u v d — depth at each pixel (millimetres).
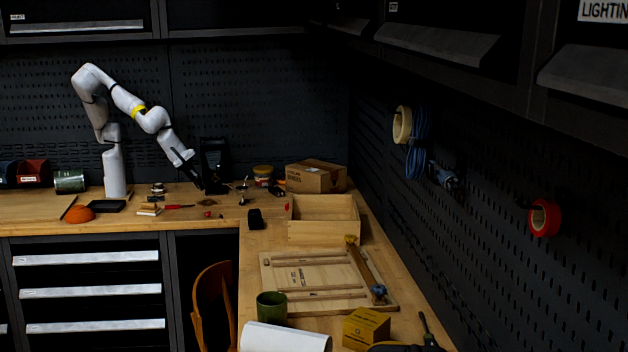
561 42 515
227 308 2217
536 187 953
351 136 2651
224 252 2312
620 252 742
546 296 935
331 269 1760
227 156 2713
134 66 2565
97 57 2549
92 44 2530
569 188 854
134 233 2277
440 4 827
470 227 1248
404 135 1603
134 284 2349
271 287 1663
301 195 2214
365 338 1342
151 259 2286
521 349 1031
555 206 856
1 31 2320
